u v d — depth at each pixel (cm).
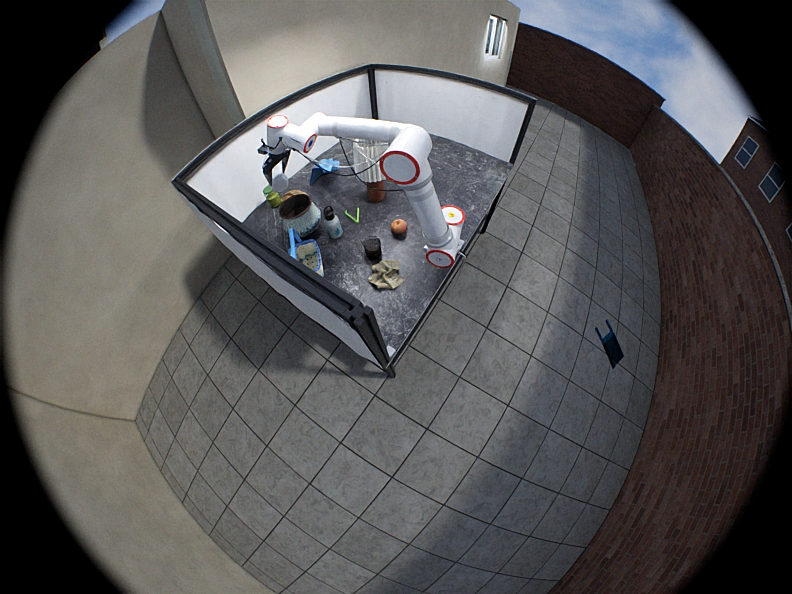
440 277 108.0
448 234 83.4
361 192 131.5
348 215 122.3
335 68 107.4
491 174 139.3
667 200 199.8
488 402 160.4
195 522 98.7
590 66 258.4
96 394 79.9
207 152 76.0
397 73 122.8
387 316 101.1
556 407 154.7
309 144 65.1
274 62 73.1
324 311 46.5
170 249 142.9
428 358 175.0
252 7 31.8
